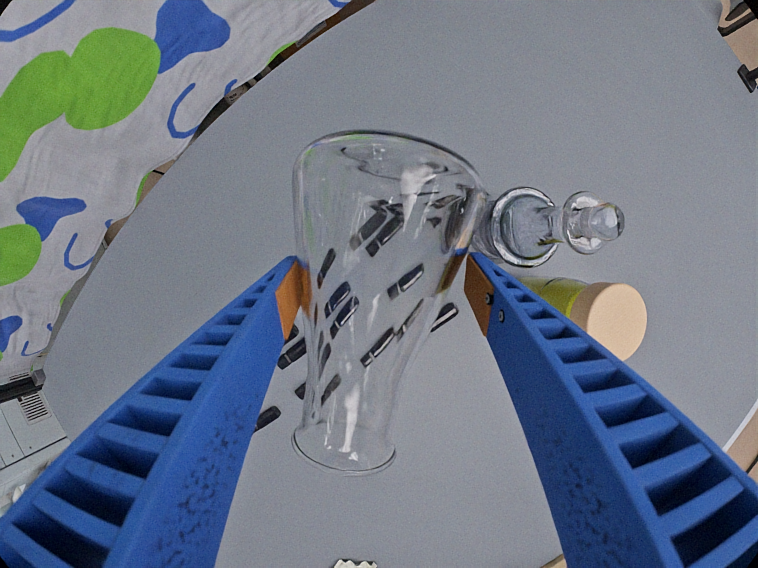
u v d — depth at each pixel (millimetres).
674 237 367
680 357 373
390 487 418
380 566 428
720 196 351
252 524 442
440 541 417
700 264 363
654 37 344
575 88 370
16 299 330
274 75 404
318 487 427
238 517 443
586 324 199
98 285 445
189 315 430
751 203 341
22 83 140
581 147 375
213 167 417
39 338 435
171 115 354
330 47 395
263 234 415
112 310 444
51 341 690
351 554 430
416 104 391
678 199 362
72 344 459
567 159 378
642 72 354
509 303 76
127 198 404
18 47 110
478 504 409
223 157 415
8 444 383
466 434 406
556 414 50
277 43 380
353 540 428
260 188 412
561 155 378
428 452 411
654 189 366
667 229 367
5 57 104
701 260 362
